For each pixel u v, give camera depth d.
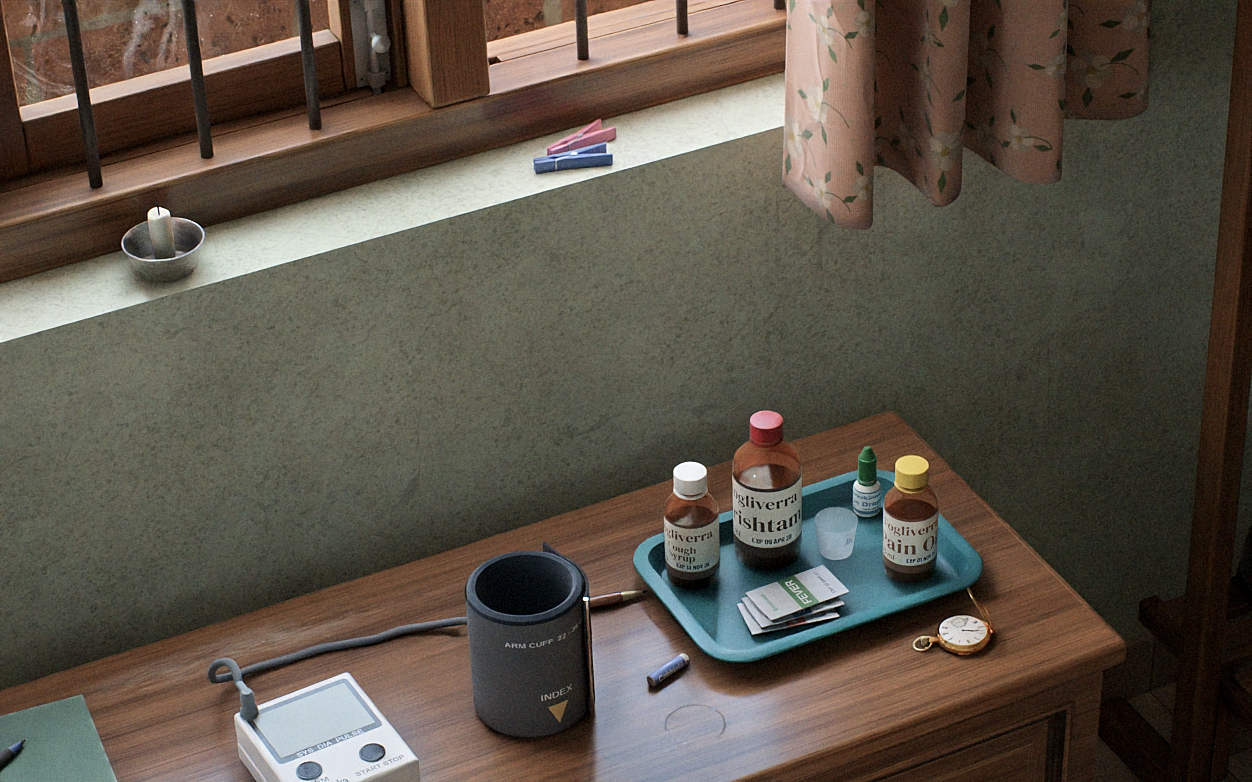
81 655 2.781
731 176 2.837
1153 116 3.044
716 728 2.545
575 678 2.524
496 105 2.787
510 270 2.777
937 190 2.758
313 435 2.773
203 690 2.607
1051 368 3.164
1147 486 3.329
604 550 2.755
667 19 2.895
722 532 2.751
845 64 2.651
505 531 2.938
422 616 2.683
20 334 2.578
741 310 2.928
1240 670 3.524
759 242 2.894
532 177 2.769
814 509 2.786
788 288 2.941
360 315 2.727
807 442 2.885
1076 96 2.877
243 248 2.683
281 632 2.670
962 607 2.669
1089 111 2.885
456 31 2.725
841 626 2.619
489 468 2.887
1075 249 3.091
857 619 2.626
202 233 2.649
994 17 2.745
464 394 2.827
